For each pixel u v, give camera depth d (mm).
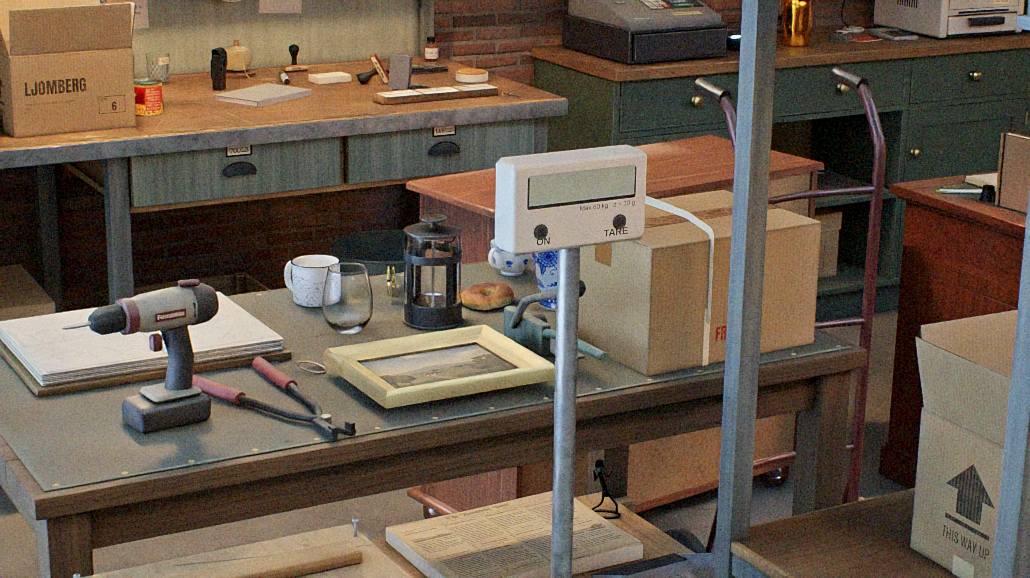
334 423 2732
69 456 2613
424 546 3499
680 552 3562
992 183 4443
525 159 2494
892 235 5993
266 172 4500
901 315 4565
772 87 2748
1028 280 2273
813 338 3163
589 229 2544
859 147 6085
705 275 2994
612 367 3027
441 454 2815
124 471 2562
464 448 2833
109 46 4309
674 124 5443
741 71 2751
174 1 5046
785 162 4384
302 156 4536
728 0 6009
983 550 2761
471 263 3641
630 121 5363
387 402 2764
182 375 2728
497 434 2812
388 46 5401
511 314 3142
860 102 5772
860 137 6073
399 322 3249
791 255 3086
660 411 3004
